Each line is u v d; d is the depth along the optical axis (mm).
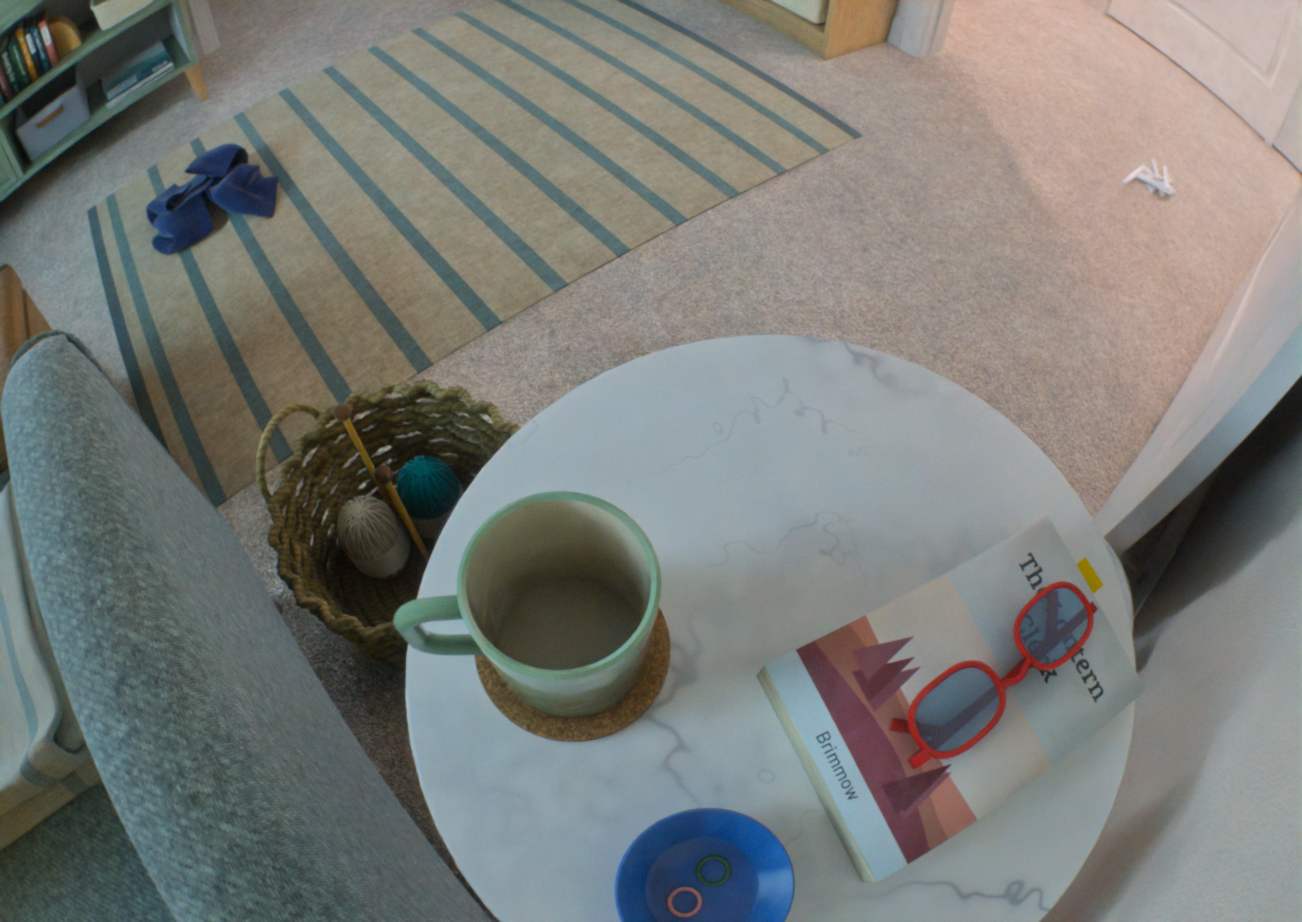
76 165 1571
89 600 376
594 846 346
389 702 938
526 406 1166
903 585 417
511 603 393
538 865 340
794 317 1263
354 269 1303
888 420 472
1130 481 963
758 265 1320
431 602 318
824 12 1639
